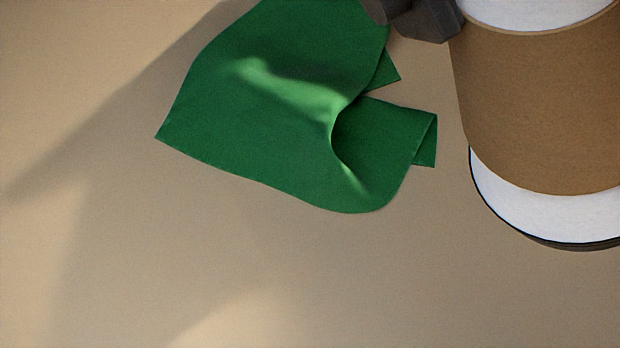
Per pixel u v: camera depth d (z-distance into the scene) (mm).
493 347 555
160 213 574
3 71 596
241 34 587
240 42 585
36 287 563
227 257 568
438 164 582
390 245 570
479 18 274
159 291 562
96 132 586
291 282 564
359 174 571
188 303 561
